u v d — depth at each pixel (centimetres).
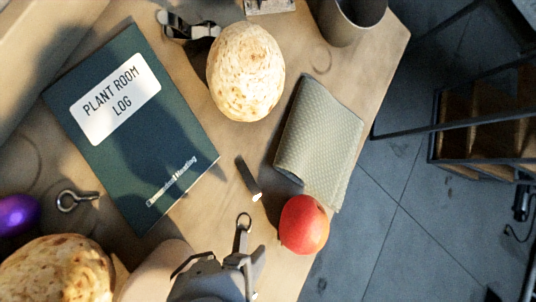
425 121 152.2
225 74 23.0
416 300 140.7
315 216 26.5
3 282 17.9
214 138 31.2
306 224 26.1
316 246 26.5
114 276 24.0
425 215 146.7
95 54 27.1
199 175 28.9
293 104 33.4
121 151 27.0
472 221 155.6
